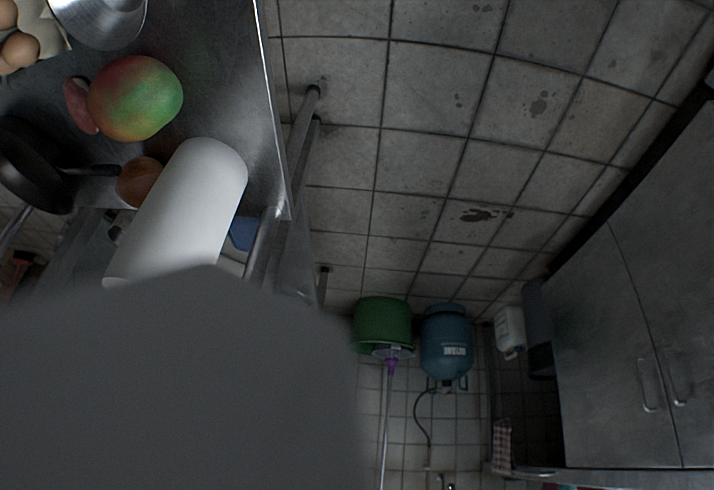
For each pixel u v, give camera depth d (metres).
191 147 0.371
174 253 0.296
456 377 1.461
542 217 1.002
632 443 0.547
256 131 0.373
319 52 0.655
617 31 0.462
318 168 0.968
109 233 0.676
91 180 0.481
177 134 0.385
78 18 0.215
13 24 0.210
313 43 0.637
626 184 0.774
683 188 0.507
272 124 0.362
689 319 0.468
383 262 1.379
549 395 1.570
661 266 0.570
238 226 0.673
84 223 0.599
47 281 0.508
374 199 1.055
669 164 0.547
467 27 0.554
